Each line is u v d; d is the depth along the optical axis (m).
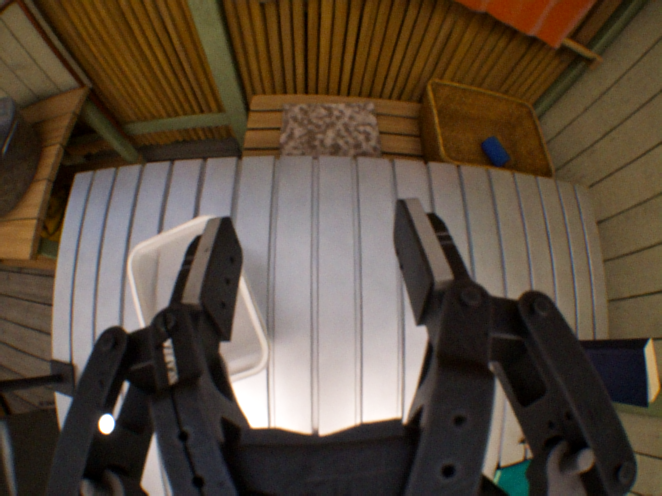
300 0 0.530
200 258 0.082
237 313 0.400
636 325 0.438
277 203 0.441
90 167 1.027
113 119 0.806
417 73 0.758
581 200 0.481
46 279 1.062
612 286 0.539
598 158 0.572
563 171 0.733
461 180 0.474
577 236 0.461
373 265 0.427
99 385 0.053
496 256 0.440
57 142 0.563
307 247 0.428
